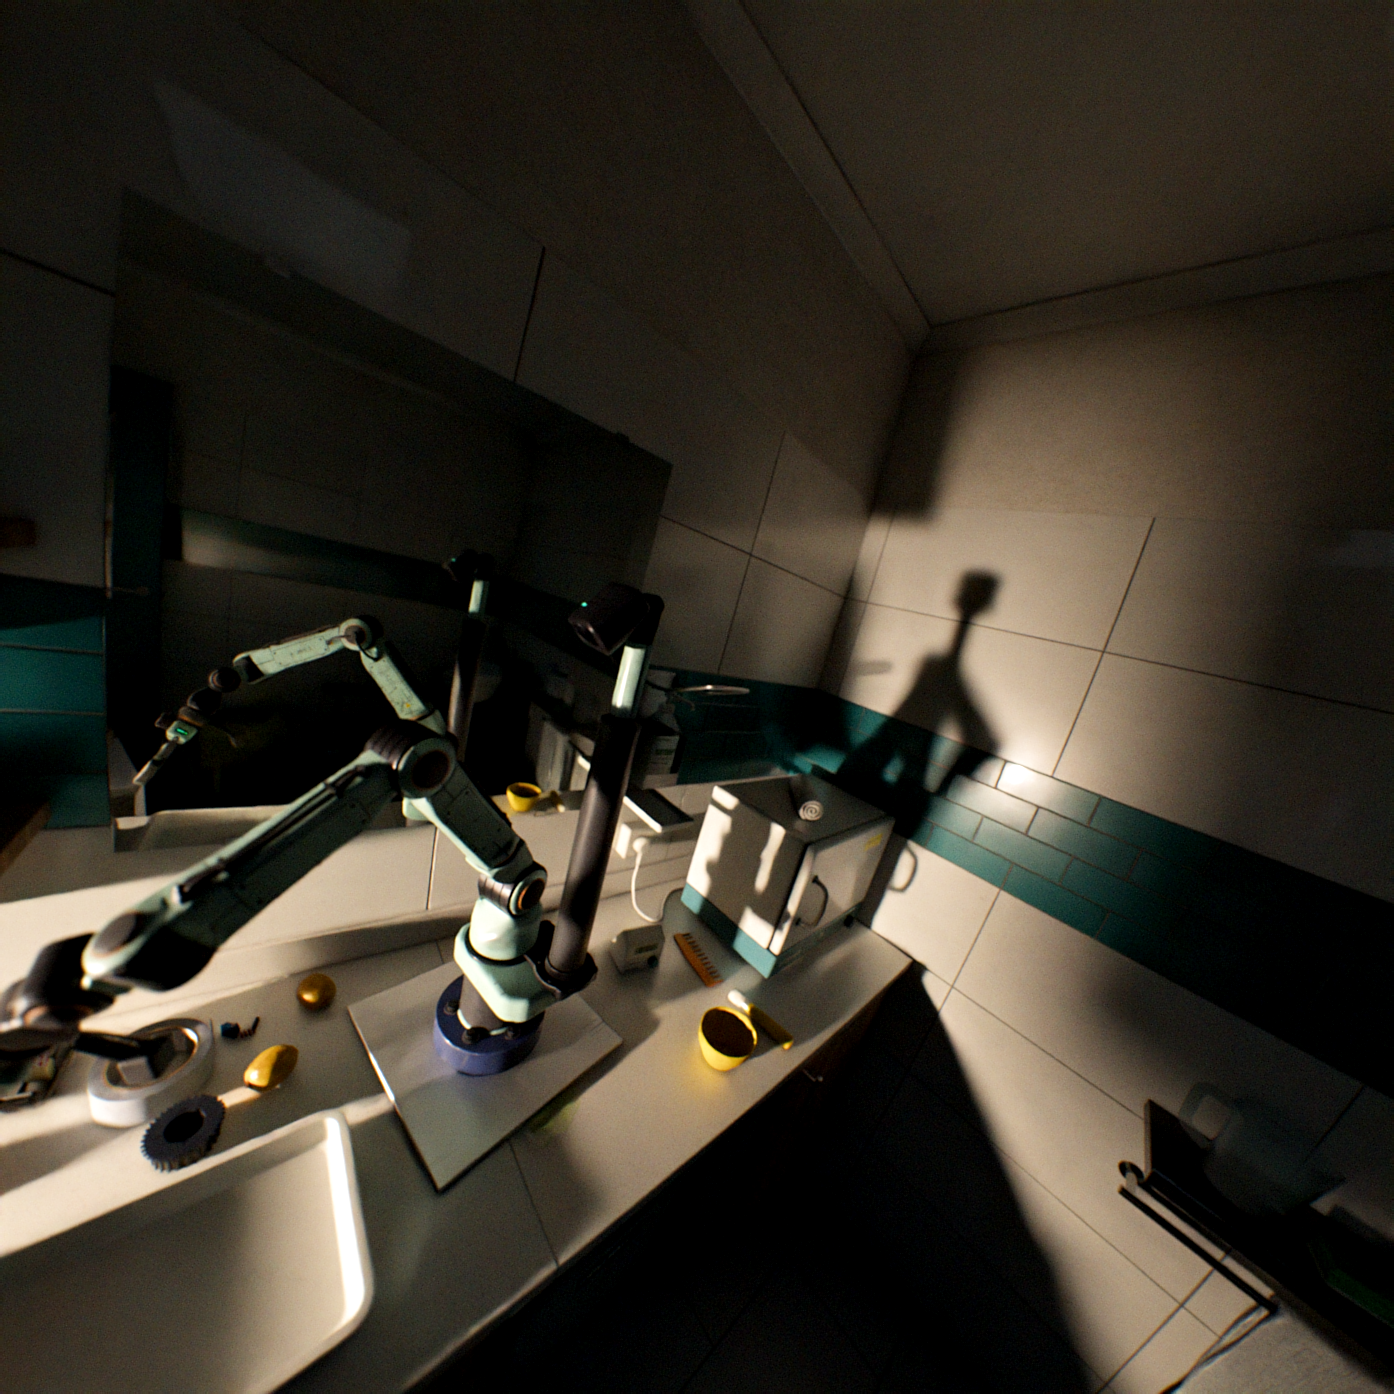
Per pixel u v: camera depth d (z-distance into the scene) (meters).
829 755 1.397
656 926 0.932
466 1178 0.496
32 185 0.325
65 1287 0.322
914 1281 1.072
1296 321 0.714
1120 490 0.904
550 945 0.656
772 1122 0.889
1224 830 0.762
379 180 0.466
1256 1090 0.697
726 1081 0.713
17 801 0.431
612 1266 0.843
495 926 0.607
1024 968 0.978
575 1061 0.671
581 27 0.530
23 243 0.332
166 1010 0.560
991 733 1.071
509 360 0.620
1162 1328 0.739
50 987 0.238
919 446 1.237
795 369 0.975
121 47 0.328
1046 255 0.865
